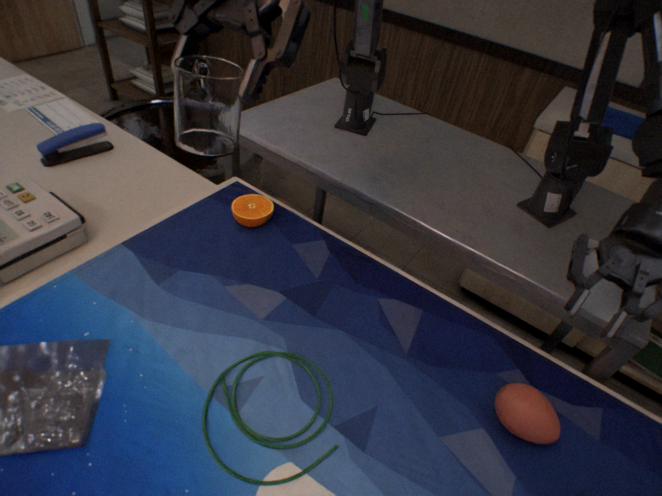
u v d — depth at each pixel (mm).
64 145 840
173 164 906
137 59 3403
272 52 371
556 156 701
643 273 481
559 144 691
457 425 486
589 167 694
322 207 1485
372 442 459
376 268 668
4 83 1097
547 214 764
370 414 483
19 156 859
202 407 464
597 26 643
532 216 778
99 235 716
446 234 705
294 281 625
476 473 447
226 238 676
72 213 662
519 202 802
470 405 508
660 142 503
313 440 453
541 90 1591
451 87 1795
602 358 635
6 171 816
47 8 3087
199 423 451
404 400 502
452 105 1833
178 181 862
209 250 651
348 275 648
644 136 528
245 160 1604
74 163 864
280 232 704
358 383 512
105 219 748
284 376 506
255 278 619
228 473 415
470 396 517
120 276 589
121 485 396
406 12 1744
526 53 1552
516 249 699
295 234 705
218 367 504
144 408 455
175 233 670
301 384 501
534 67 1560
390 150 903
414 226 734
